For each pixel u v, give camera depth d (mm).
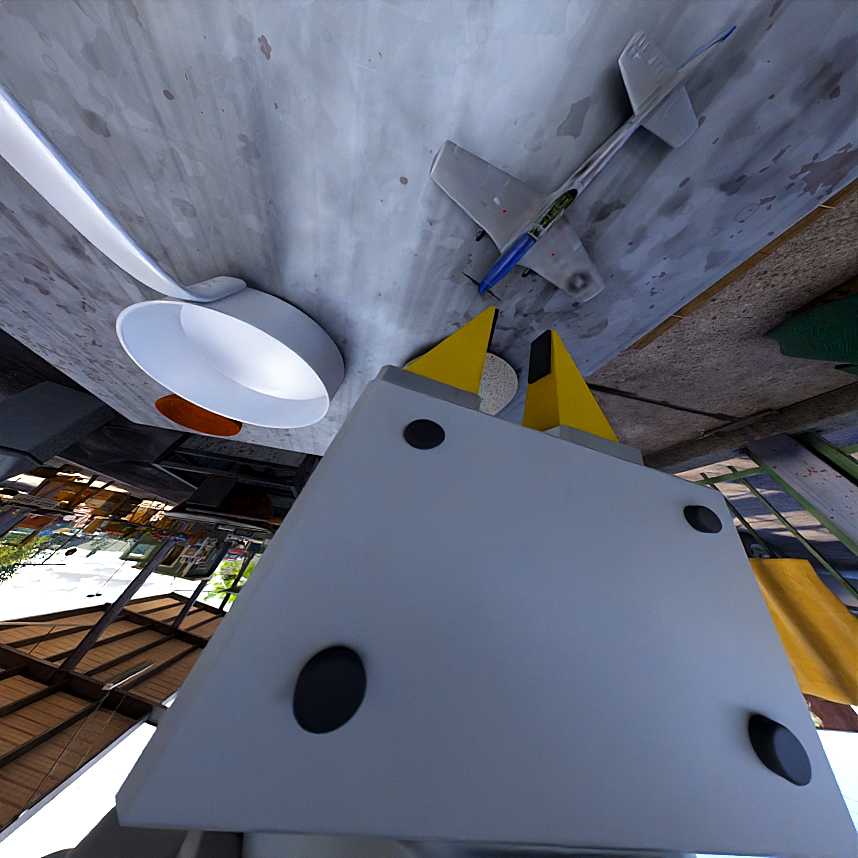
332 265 211
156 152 162
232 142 154
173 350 286
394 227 182
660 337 908
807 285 718
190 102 142
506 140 141
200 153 160
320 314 254
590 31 111
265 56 126
